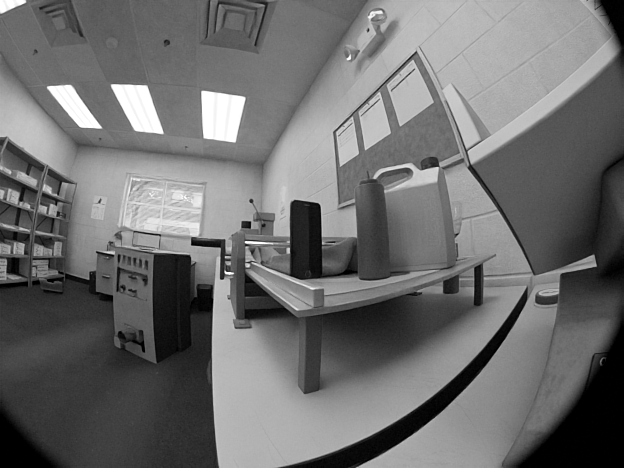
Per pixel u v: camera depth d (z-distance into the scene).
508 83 0.367
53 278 1.927
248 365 0.217
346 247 0.373
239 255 0.445
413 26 0.744
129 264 1.355
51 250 1.859
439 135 0.660
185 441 0.413
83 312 1.396
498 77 0.398
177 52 1.554
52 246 1.927
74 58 1.224
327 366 0.215
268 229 1.635
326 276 0.359
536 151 0.053
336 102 1.521
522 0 0.203
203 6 1.160
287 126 2.775
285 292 0.228
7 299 0.654
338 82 1.505
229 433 0.090
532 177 0.062
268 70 1.879
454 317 0.285
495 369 0.096
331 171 1.516
